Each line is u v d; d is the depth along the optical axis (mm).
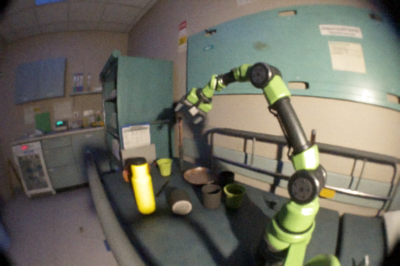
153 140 1290
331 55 431
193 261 321
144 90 1166
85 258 662
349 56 352
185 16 1166
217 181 821
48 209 1036
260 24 676
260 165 850
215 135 1123
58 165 1439
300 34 524
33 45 1053
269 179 810
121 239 131
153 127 1274
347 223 281
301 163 231
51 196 1305
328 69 465
